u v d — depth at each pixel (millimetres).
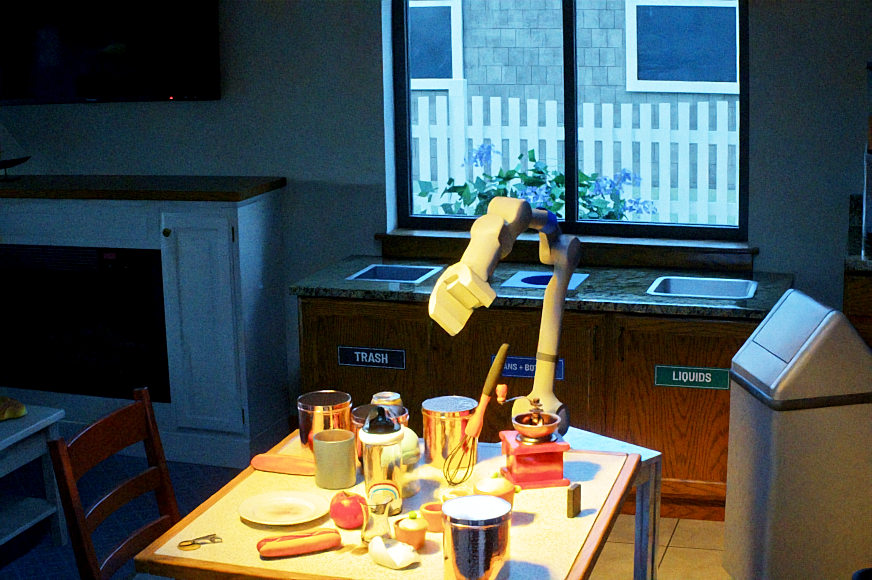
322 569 2265
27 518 4115
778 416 3557
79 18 5157
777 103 4499
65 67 5220
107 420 2765
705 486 4282
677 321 4203
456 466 2739
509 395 4434
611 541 4262
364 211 5045
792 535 3637
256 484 2673
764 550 3649
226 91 5118
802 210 4547
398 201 5113
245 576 2254
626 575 4000
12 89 5319
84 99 5221
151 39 5077
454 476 2617
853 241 4184
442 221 5077
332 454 2619
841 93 4422
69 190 4961
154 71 5100
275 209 5101
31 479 4884
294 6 4963
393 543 2304
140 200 4896
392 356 4529
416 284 4553
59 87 5247
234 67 5088
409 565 2277
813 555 3662
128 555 2782
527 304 4327
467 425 2619
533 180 6348
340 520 2427
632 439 4335
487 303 2512
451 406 2751
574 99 4831
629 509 4473
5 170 5286
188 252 4876
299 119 5049
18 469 4991
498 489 2417
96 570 2599
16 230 5113
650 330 4236
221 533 2423
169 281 4925
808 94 4459
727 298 4248
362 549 2346
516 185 6015
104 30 5132
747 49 4599
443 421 2719
